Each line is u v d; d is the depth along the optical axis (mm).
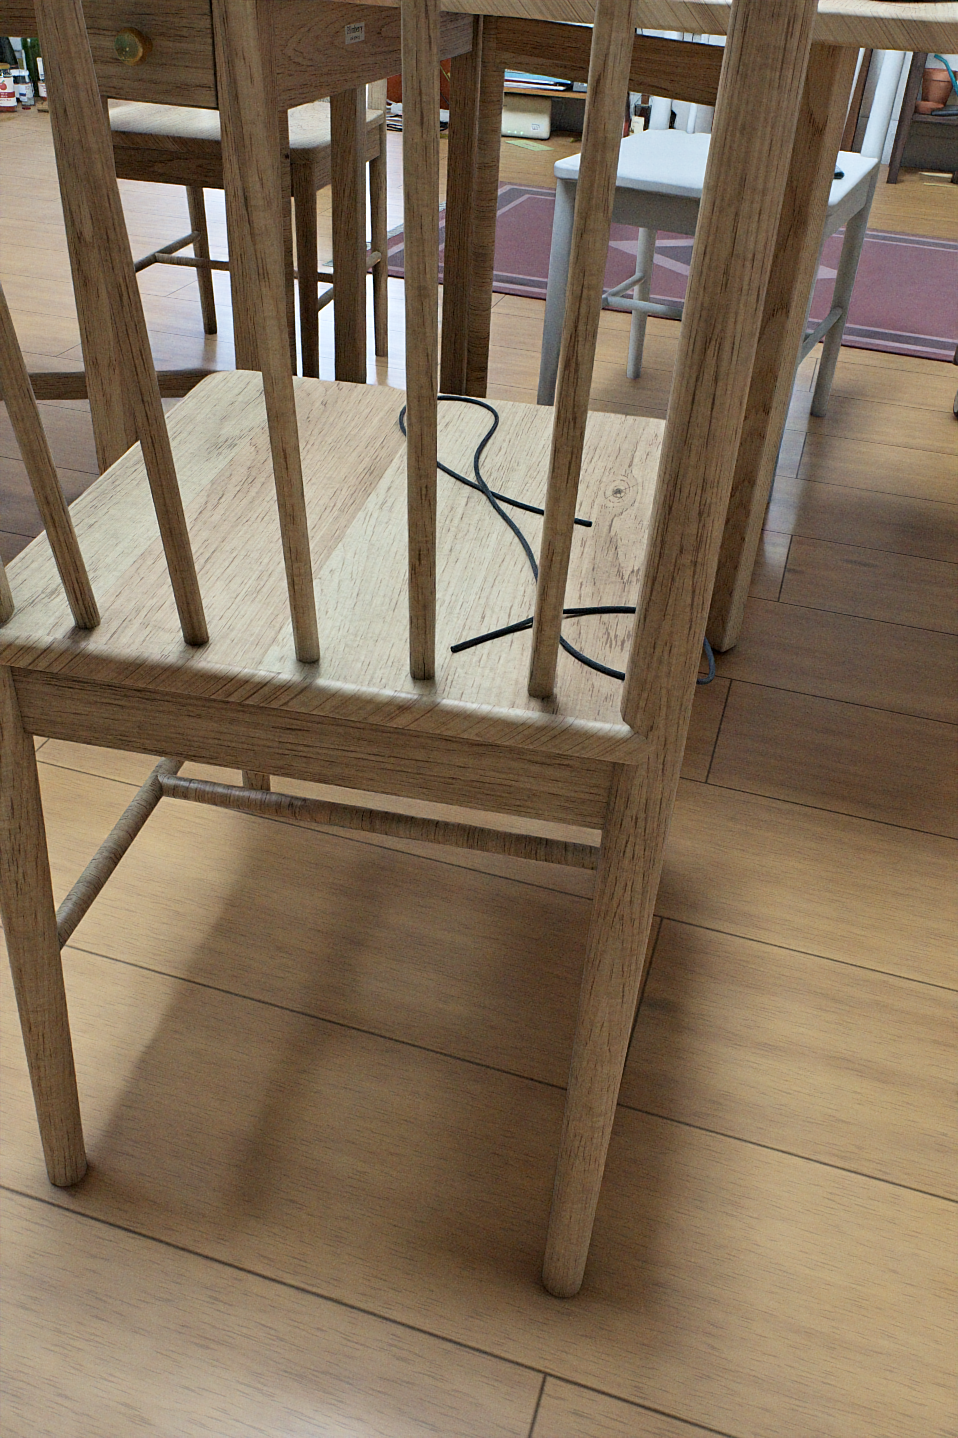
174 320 2540
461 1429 751
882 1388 784
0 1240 838
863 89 4307
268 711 645
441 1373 778
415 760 644
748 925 1130
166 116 1965
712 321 454
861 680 1496
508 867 1181
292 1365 778
